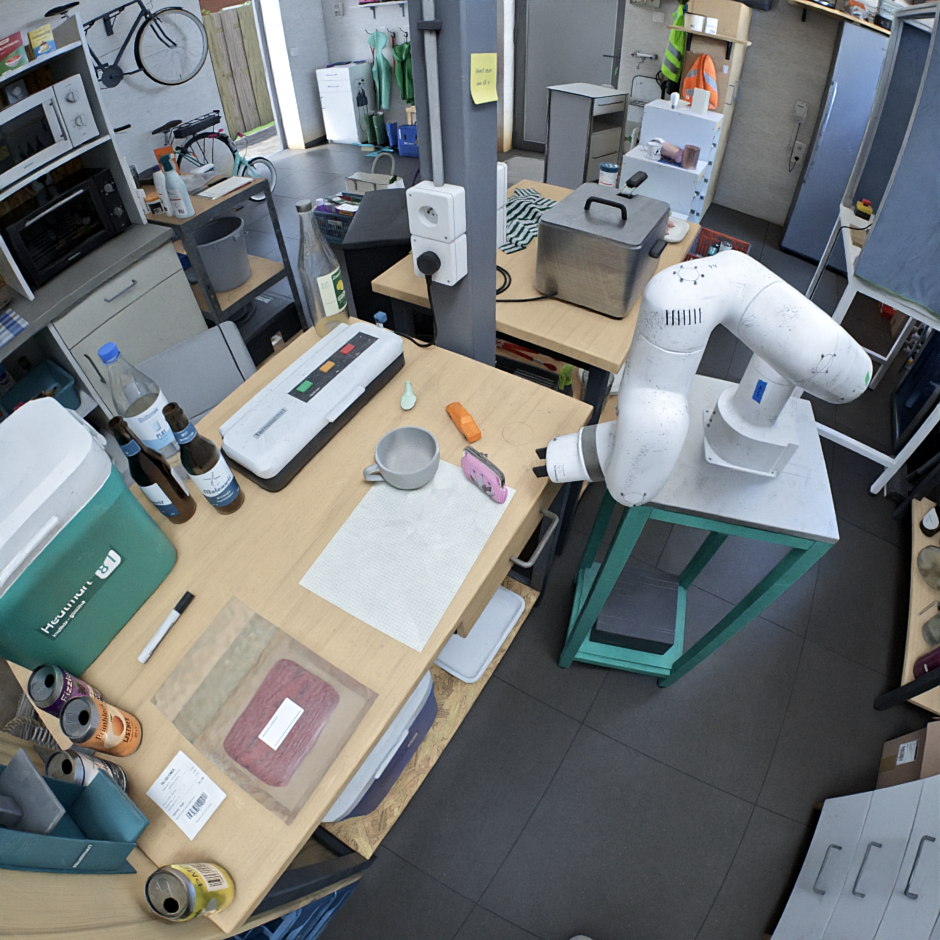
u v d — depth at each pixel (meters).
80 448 0.502
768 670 1.413
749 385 0.681
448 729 1.244
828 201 2.669
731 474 0.757
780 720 1.307
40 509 0.462
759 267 0.449
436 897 1.067
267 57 4.052
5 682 1.148
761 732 1.292
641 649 1.334
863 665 1.378
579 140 3.084
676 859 1.091
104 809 0.404
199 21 2.817
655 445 0.520
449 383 0.953
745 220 3.485
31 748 0.455
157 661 0.621
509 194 1.538
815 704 1.322
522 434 0.868
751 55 2.630
